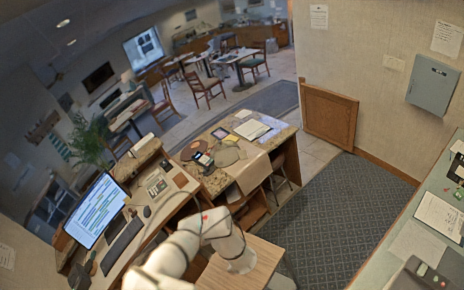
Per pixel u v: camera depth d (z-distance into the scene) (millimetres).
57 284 689
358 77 1639
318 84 1963
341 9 1073
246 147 1495
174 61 3407
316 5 1111
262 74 3710
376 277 920
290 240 2018
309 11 1200
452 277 912
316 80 1929
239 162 1427
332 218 2113
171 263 484
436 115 1489
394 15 932
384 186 2285
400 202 2197
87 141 1536
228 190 1699
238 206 1657
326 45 1491
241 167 1398
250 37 4484
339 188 2268
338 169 2386
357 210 2151
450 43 896
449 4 617
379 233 2045
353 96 1858
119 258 960
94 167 2568
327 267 1909
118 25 1603
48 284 593
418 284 674
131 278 374
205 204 1455
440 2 640
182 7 3005
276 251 1124
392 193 2246
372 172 2370
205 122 2940
